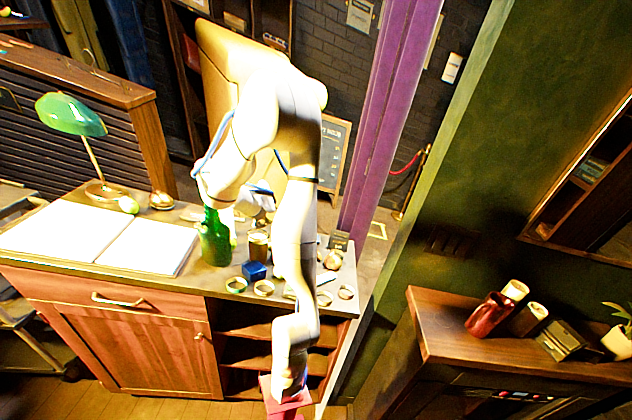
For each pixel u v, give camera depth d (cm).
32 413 132.5
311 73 302.2
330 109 325.2
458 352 86.0
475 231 88.4
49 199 207.8
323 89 200.1
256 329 117.5
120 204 100.6
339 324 127.0
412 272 100.3
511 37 57.2
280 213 50.8
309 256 54.3
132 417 141.2
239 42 193.8
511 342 97.8
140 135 184.6
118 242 91.3
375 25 281.0
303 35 282.7
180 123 328.6
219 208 66.7
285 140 42.9
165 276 88.9
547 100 65.0
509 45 58.0
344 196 239.5
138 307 95.8
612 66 62.1
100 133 86.9
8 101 167.8
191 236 103.8
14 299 114.4
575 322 121.6
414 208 87.0
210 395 145.7
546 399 125.6
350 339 219.4
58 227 87.9
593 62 61.3
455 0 274.4
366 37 286.1
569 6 55.3
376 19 278.3
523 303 116.4
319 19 276.1
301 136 43.9
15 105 169.1
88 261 83.5
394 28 158.6
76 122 82.2
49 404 136.3
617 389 116.3
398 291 106.9
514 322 99.9
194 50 259.2
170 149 312.4
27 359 131.3
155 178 205.3
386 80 173.1
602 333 121.7
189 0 242.6
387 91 171.6
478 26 287.4
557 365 96.5
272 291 97.0
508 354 92.6
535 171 76.3
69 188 201.7
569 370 96.5
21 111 171.0
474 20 284.3
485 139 69.6
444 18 281.5
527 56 59.4
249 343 140.8
